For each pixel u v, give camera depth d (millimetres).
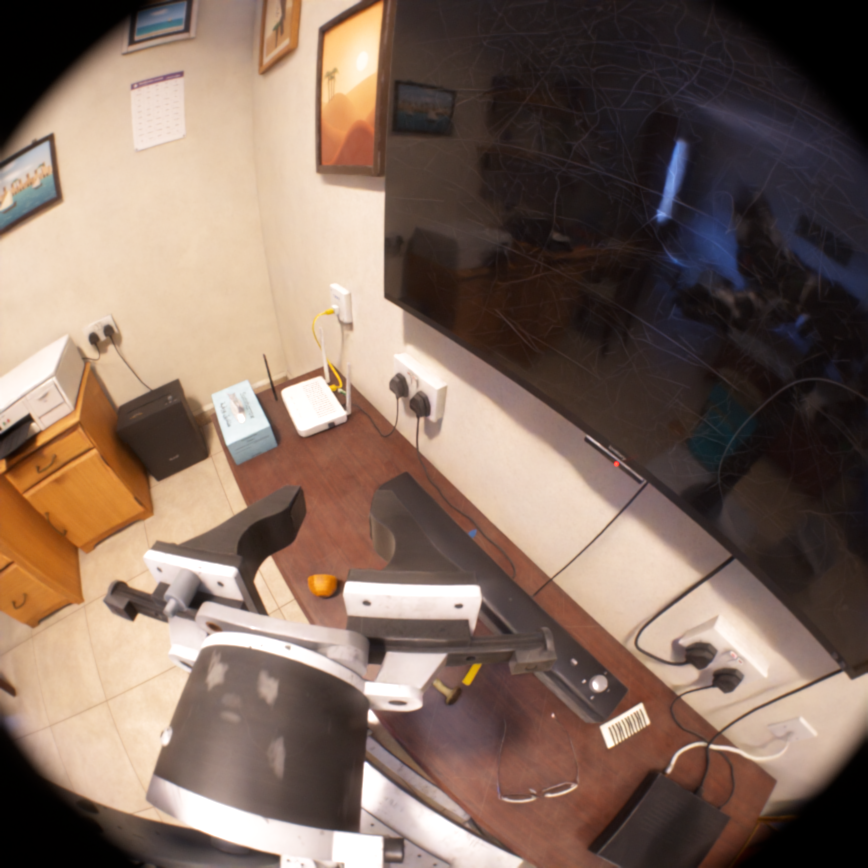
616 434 355
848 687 159
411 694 82
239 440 739
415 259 487
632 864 195
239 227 1146
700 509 298
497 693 485
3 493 556
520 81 223
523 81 221
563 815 316
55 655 618
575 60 173
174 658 78
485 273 400
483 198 343
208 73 597
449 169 354
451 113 302
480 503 779
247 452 775
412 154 382
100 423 942
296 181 797
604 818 300
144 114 554
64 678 575
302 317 1214
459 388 654
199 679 59
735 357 218
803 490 195
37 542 683
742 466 245
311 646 82
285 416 907
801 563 206
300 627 83
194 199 936
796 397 182
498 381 562
